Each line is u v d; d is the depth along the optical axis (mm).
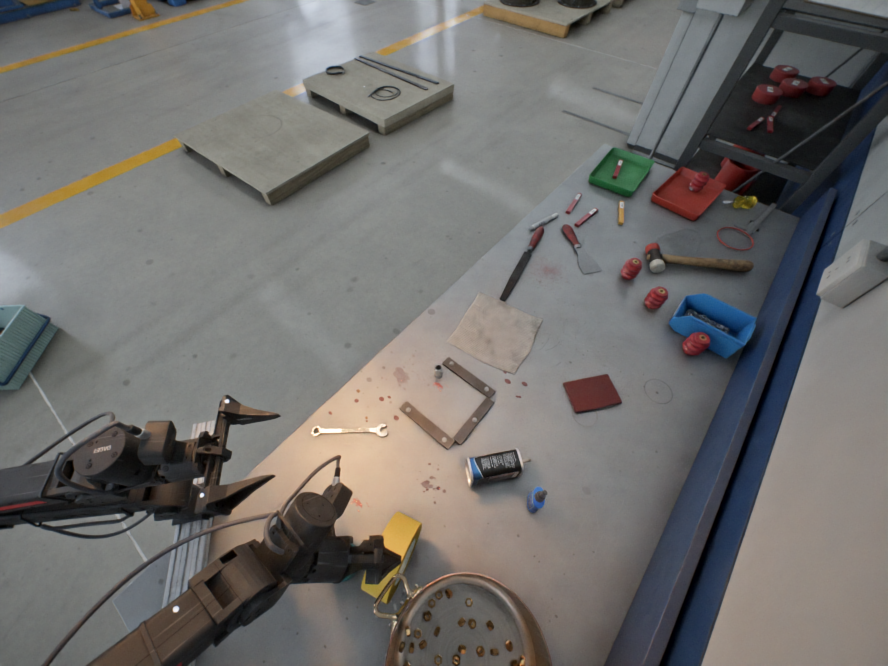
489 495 760
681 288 1073
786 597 423
